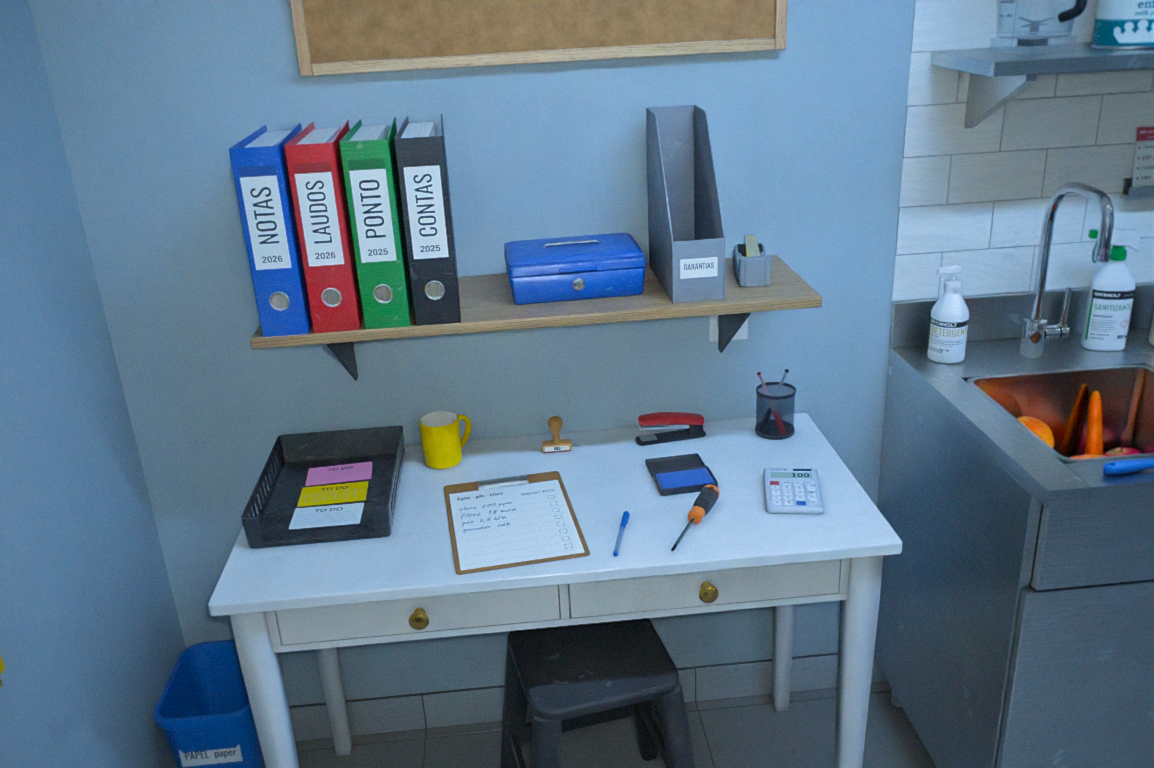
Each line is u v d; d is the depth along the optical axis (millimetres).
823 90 1923
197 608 2231
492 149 1908
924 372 1992
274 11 1781
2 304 1569
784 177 1981
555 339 2066
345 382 2060
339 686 2257
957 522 1865
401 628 1690
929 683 2059
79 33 1766
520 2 1799
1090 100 1976
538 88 1873
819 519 1756
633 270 1796
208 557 2184
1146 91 1980
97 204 1880
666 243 1779
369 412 2090
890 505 2202
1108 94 1975
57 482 1707
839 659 1837
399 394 2081
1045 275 1982
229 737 2008
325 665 2231
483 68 1851
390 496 1779
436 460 1994
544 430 2143
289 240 1642
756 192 1987
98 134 1833
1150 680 1727
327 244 1650
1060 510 1575
